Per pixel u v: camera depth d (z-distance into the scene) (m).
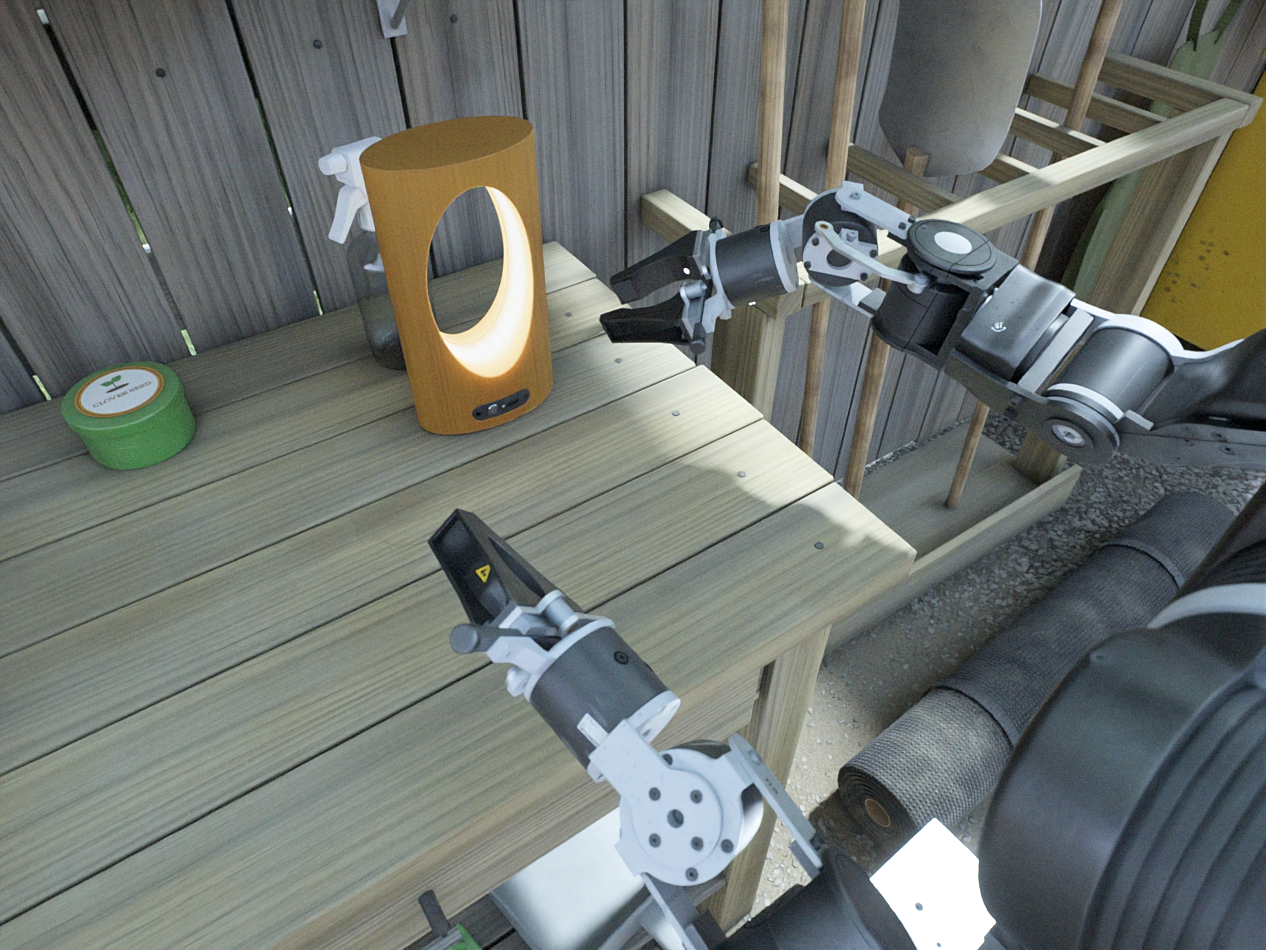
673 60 1.028
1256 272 2.054
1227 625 0.257
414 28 0.841
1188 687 0.231
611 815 1.212
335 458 0.787
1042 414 0.574
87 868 0.527
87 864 0.529
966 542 1.739
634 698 0.403
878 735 1.549
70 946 0.497
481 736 0.589
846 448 1.852
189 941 0.498
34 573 0.690
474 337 0.819
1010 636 1.525
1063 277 1.786
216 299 0.889
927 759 1.336
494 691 0.614
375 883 0.523
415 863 0.536
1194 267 2.165
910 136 1.179
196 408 0.836
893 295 0.624
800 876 1.374
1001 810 0.239
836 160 1.074
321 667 0.628
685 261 0.723
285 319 0.944
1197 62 1.554
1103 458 0.566
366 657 0.634
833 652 1.674
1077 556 1.853
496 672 0.626
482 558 0.456
